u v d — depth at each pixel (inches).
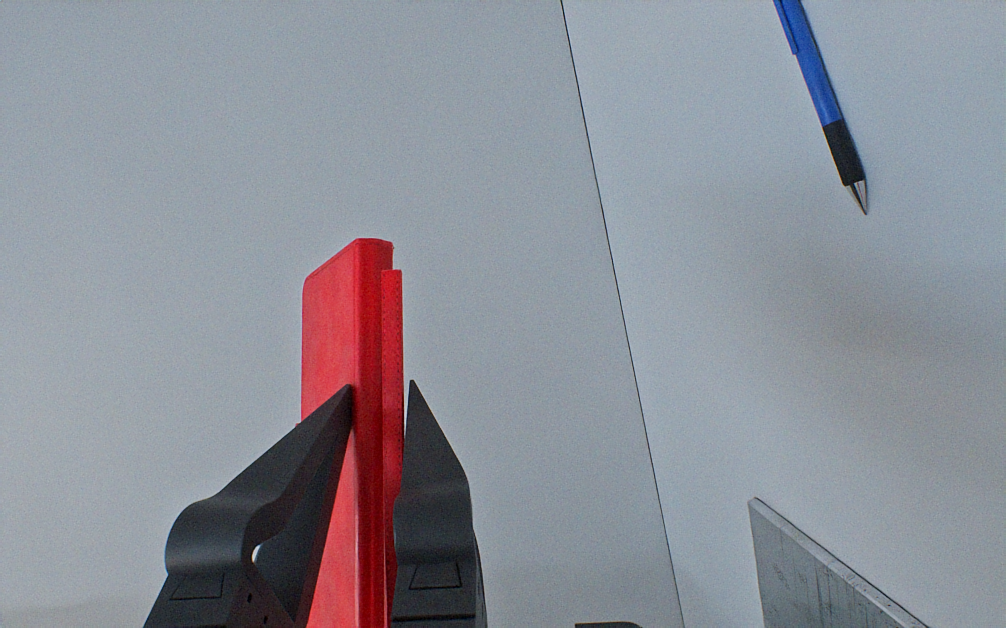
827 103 11.42
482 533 26.44
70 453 20.65
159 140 19.10
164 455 21.59
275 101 19.79
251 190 20.25
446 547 5.01
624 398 26.86
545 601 28.45
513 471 26.11
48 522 21.00
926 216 10.52
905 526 13.48
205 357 21.16
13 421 19.89
